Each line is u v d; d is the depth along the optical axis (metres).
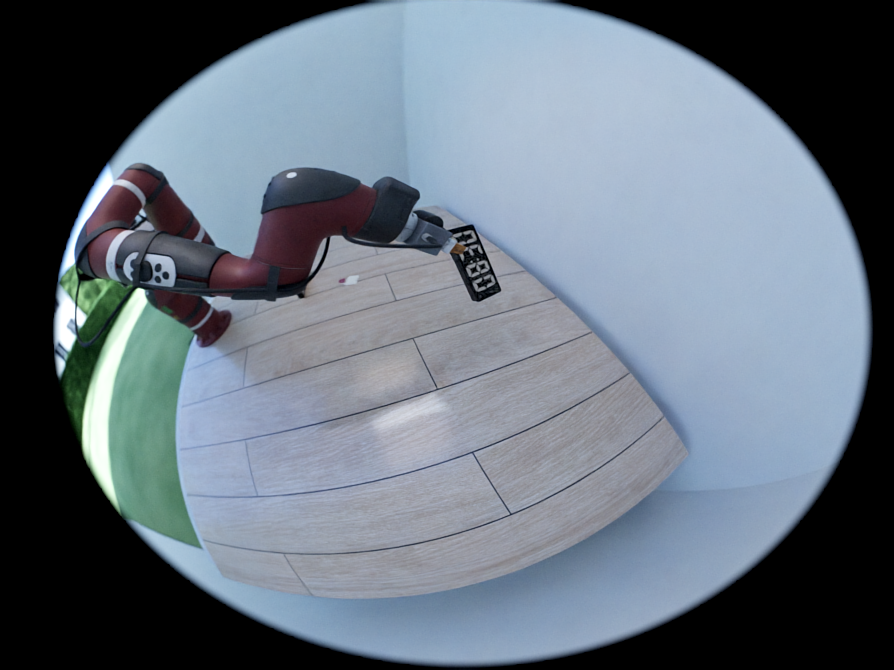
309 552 0.190
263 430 0.371
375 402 0.447
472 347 0.548
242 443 0.336
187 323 0.430
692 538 0.140
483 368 0.510
